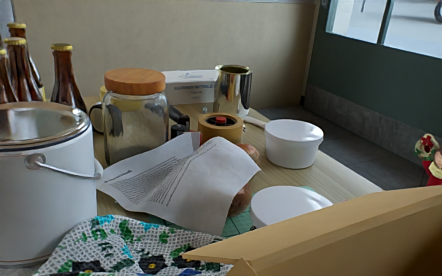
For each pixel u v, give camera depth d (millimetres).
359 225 221
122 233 555
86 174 517
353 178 777
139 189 678
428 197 254
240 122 861
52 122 514
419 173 2728
